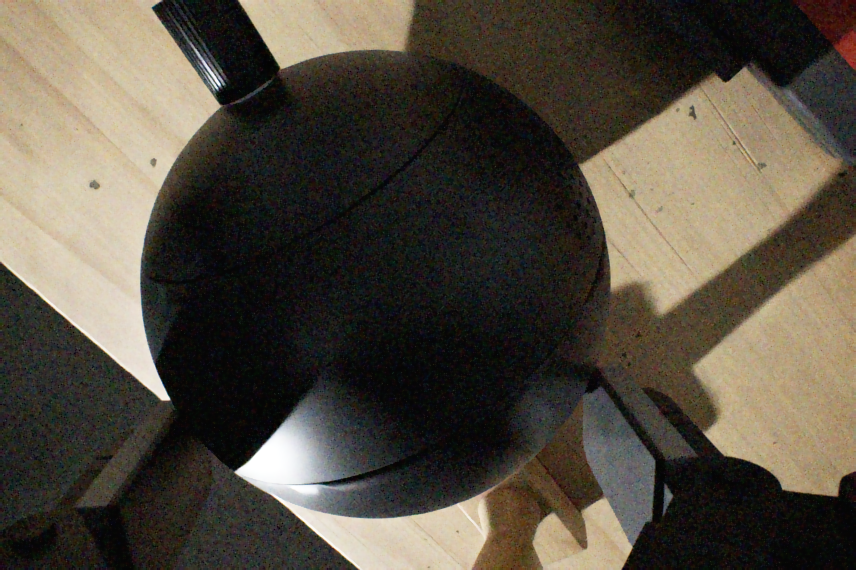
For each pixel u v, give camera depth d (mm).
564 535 203
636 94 158
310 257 88
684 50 153
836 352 182
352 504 105
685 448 95
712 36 139
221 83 102
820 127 141
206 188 96
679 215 170
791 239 169
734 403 193
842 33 132
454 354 90
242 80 102
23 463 1487
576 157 167
